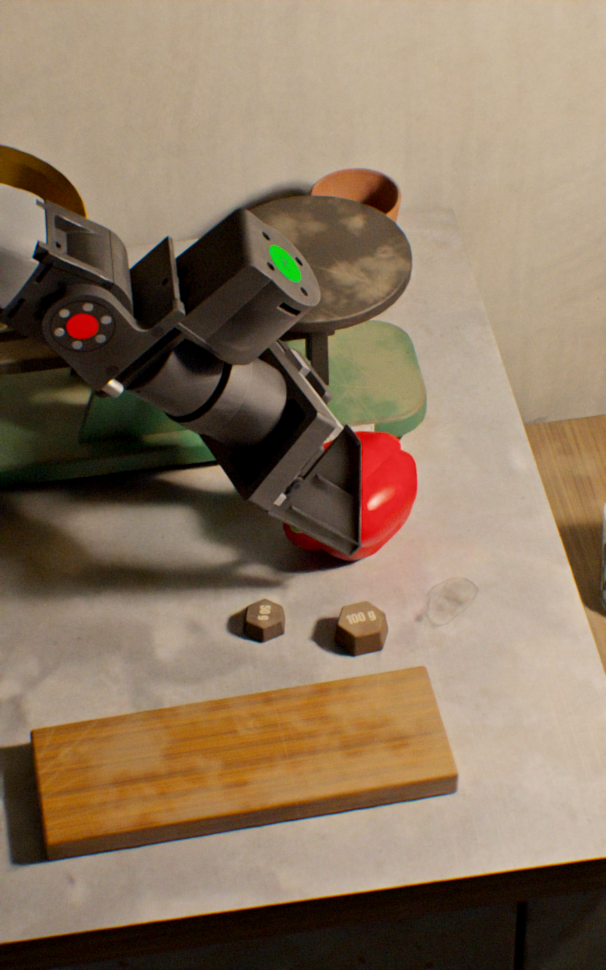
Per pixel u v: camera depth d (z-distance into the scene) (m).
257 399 1.442
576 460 1.973
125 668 1.510
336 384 1.656
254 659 1.513
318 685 1.471
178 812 1.403
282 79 1.757
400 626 1.529
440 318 1.751
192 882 1.388
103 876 1.393
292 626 1.532
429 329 1.742
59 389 1.661
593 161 1.852
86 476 1.620
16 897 1.384
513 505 1.607
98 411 1.602
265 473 1.448
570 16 1.758
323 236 1.606
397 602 1.545
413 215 1.841
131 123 1.763
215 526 1.601
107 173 1.791
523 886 1.402
